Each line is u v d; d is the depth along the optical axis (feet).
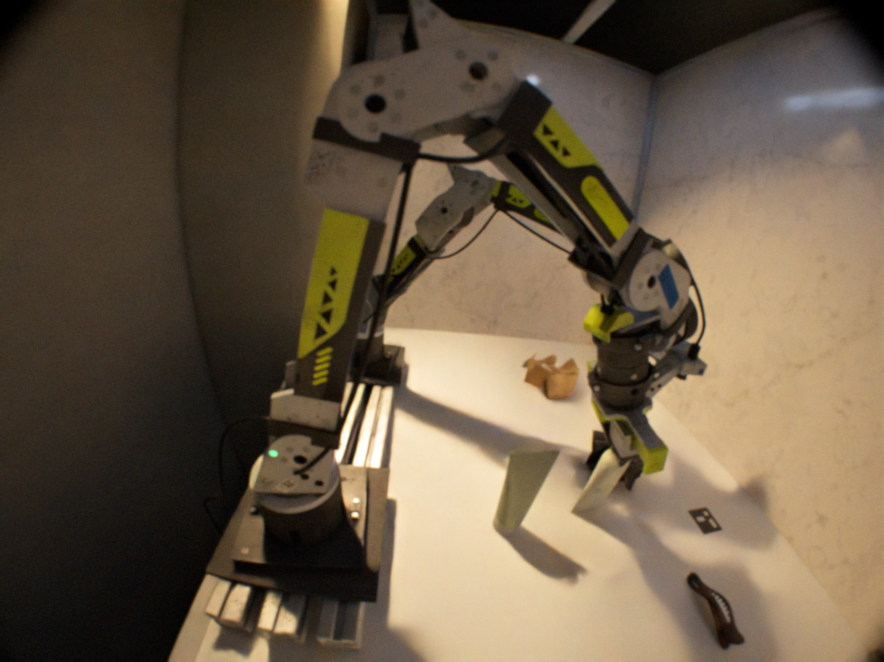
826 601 0.657
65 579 1.132
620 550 1.151
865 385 0.753
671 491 1.469
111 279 1.736
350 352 0.671
